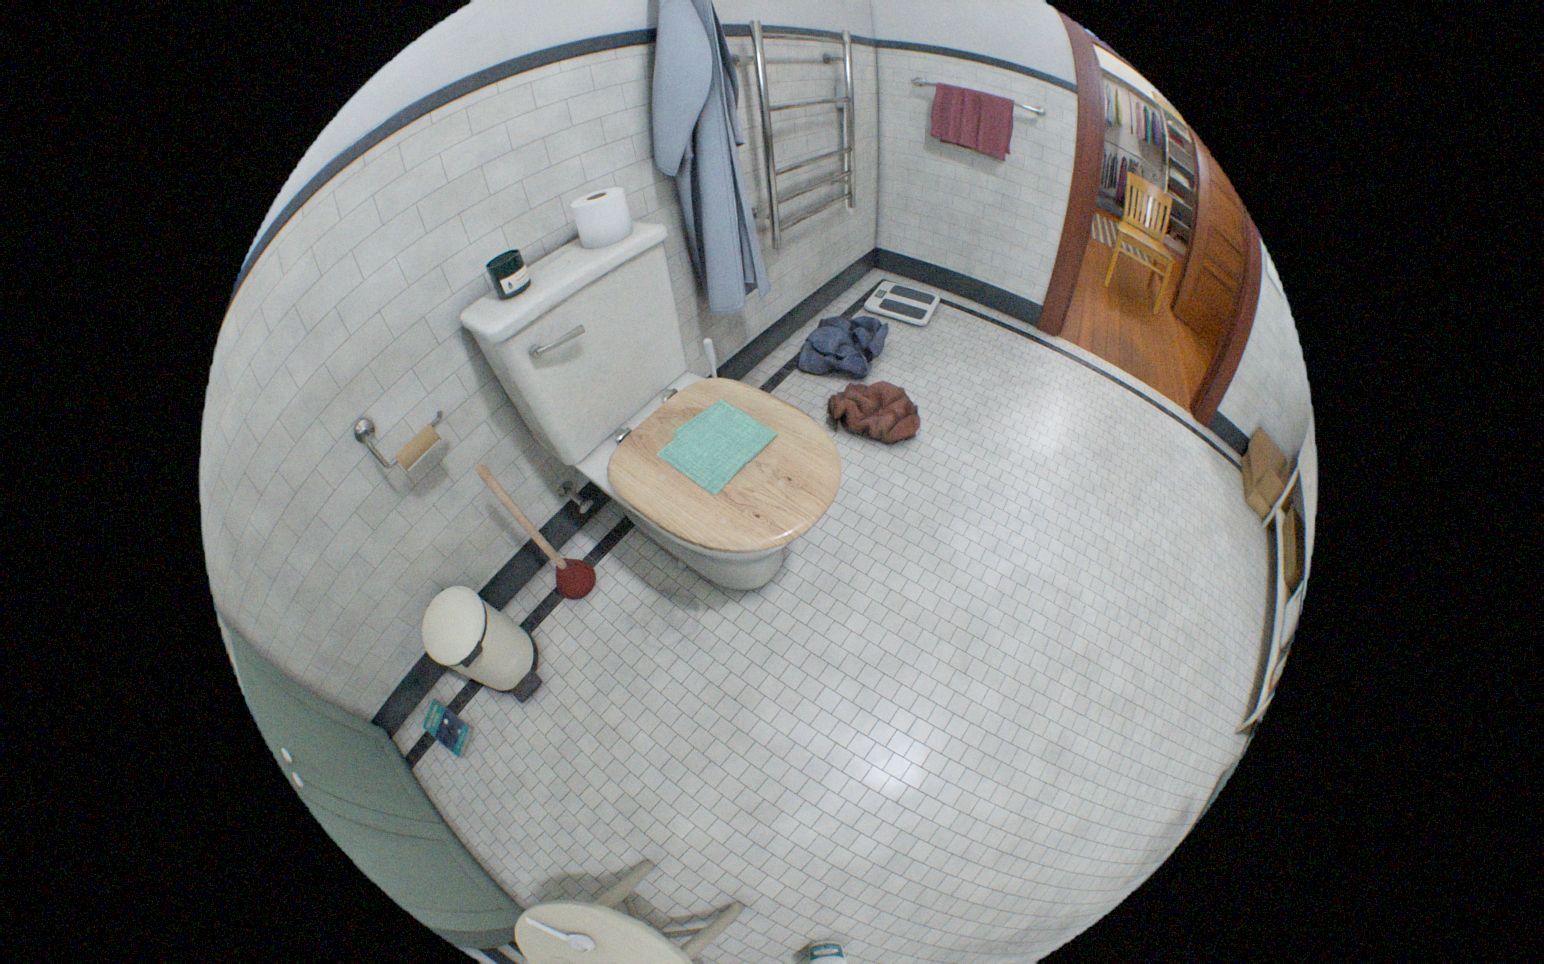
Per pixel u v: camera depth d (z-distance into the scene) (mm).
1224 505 1116
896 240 2012
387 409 693
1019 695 926
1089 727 822
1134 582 1041
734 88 824
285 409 465
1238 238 984
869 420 1422
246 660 316
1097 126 904
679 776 902
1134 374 1610
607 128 769
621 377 963
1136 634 942
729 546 780
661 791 878
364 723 767
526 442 1052
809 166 1392
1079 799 703
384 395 675
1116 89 1863
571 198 816
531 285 734
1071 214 1314
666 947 346
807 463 864
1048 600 1067
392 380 678
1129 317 1919
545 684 1054
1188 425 1390
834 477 844
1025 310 1812
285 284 354
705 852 778
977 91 1116
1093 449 1366
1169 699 781
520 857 732
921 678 999
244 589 393
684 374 1139
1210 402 1282
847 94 1184
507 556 1146
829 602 1151
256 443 408
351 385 597
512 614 1187
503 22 361
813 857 754
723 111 804
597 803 855
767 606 1160
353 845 250
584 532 1349
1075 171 1153
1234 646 769
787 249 1551
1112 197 3395
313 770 348
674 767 916
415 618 924
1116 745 763
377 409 672
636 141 849
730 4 710
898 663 1030
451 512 933
